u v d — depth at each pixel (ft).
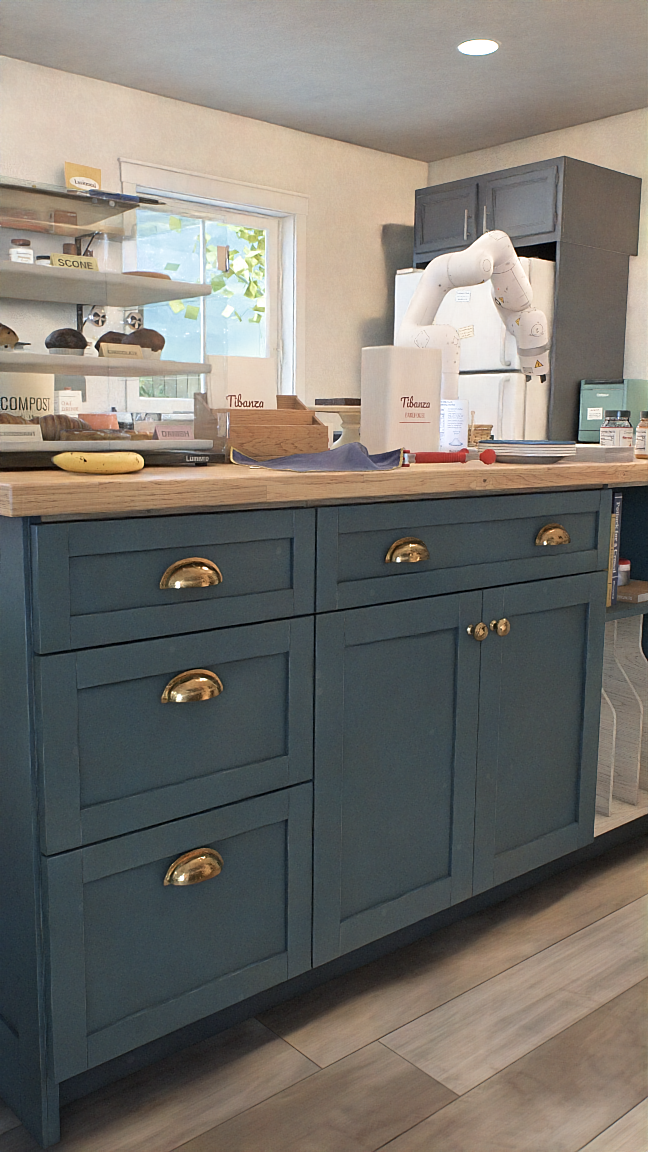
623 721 7.689
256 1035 5.399
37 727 4.251
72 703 4.292
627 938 6.459
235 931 5.076
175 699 4.570
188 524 4.568
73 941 4.435
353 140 17.038
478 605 5.975
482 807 6.233
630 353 15.673
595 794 7.056
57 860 4.335
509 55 13.030
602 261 14.865
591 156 15.885
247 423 6.207
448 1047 5.313
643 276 15.388
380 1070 5.118
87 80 14.030
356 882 5.612
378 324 18.159
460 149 17.530
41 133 13.693
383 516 5.371
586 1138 4.645
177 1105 4.841
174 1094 4.920
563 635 6.621
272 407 6.499
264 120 15.956
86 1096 4.899
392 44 12.692
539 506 6.246
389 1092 4.951
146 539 4.434
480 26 12.087
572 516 6.528
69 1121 4.723
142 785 4.605
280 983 5.669
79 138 14.055
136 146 14.636
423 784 5.884
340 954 5.560
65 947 4.413
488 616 6.048
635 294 15.517
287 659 5.069
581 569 6.621
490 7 11.532
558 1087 5.001
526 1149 4.571
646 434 7.486
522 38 12.450
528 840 6.640
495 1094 4.944
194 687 4.607
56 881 4.344
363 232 17.665
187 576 4.511
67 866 4.371
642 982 5.951
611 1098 4.923
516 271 7.761
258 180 16.094
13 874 4.512
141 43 12.745
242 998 5.126
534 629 6.407
